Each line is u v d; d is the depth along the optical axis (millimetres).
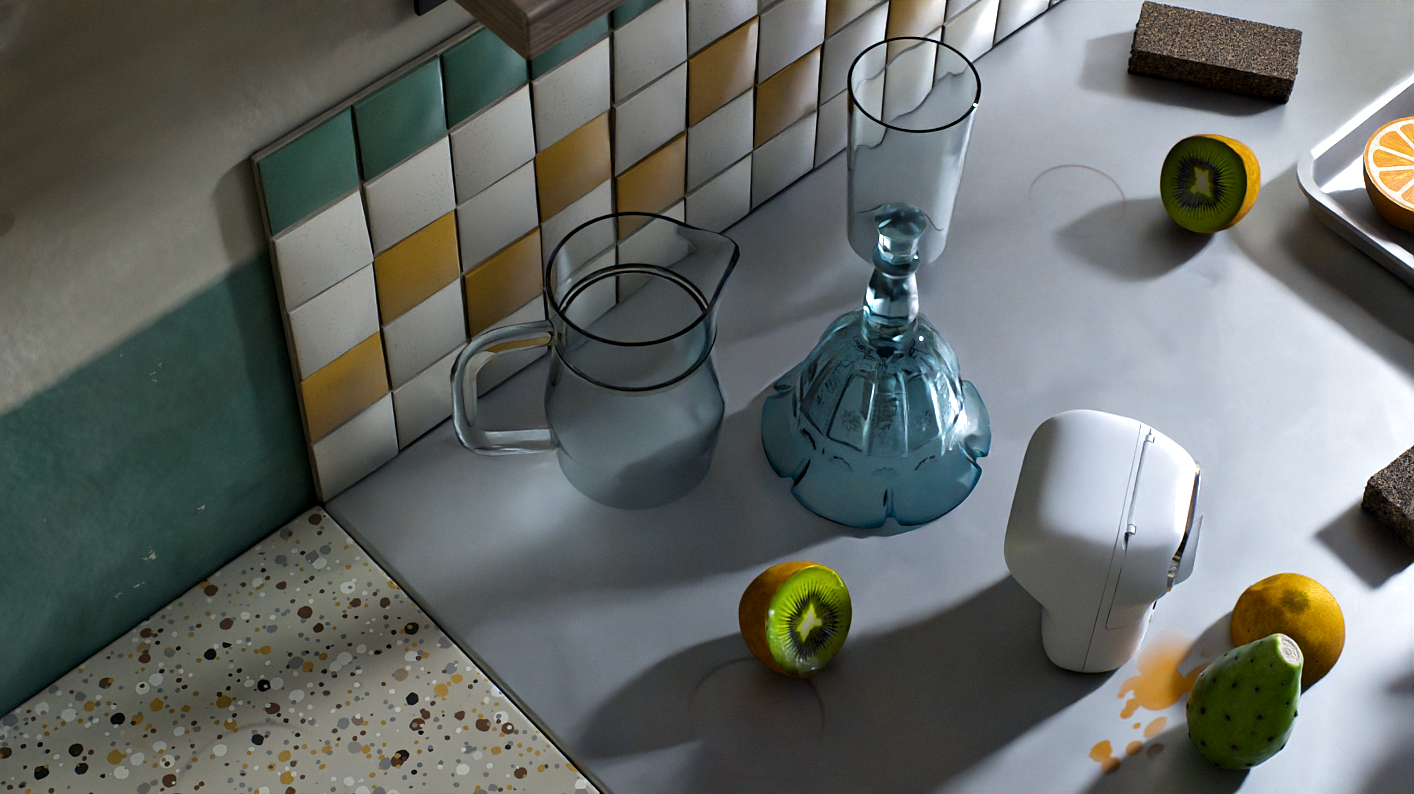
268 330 1101
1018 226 1338
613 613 1175
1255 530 1216
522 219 1179
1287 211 1350
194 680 1146
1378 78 1417
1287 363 1283
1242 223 1343
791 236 1329
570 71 1130
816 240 1327
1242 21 1411
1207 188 1317
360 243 1095
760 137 1293
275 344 1111
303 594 1177
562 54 1117
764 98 1271
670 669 1157
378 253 1115
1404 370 1282
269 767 1119
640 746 1131
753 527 1209
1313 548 1210
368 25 1020
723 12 1194
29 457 1035
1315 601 1150
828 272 1313
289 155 1023
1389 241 1300
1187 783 1126
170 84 957
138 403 1066
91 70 921
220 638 1161
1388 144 1327
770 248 1323
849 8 1276
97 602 1136
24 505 1053
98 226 978
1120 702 1152
